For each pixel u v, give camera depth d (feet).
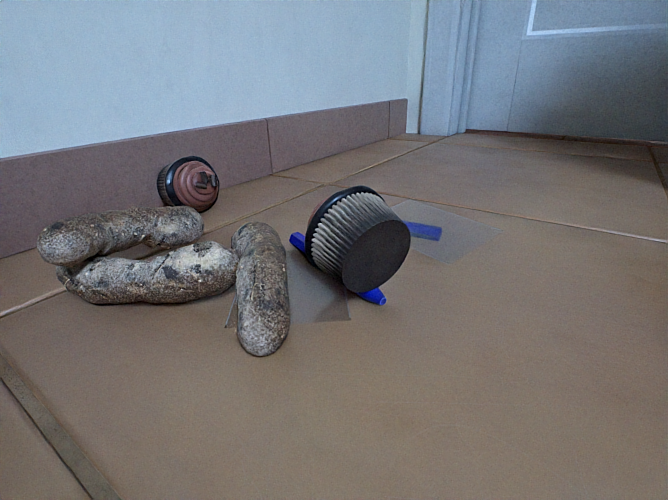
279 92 1.858
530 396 0.568
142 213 0.941
